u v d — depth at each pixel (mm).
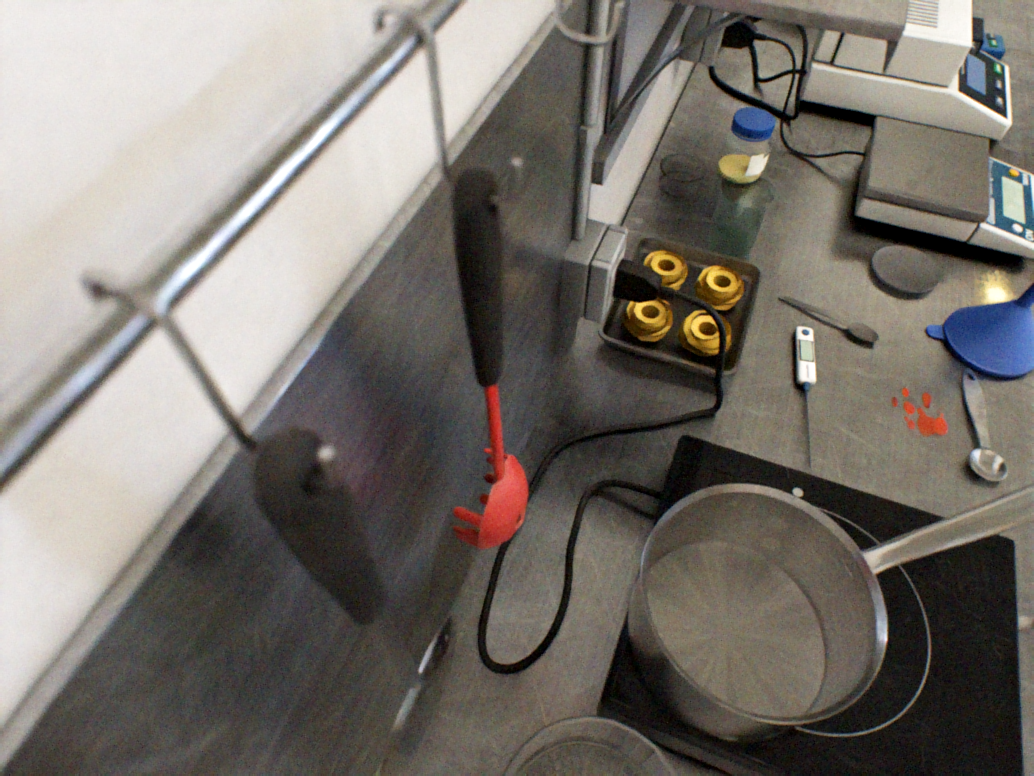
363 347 317
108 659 215
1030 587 686
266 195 165
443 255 376
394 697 567
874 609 503
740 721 483
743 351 867
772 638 588
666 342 874
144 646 230
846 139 1140
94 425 192
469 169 245
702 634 589
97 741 222
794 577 616
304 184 251
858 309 911
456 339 439
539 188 515
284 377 267
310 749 414
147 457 216
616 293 712
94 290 142
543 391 785
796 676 569
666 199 1046
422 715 388
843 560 540
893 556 526
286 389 266
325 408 300
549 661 642
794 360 859
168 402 218
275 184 167
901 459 774
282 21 214
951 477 760
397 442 396
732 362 842
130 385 201
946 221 955
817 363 856
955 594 616
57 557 194
